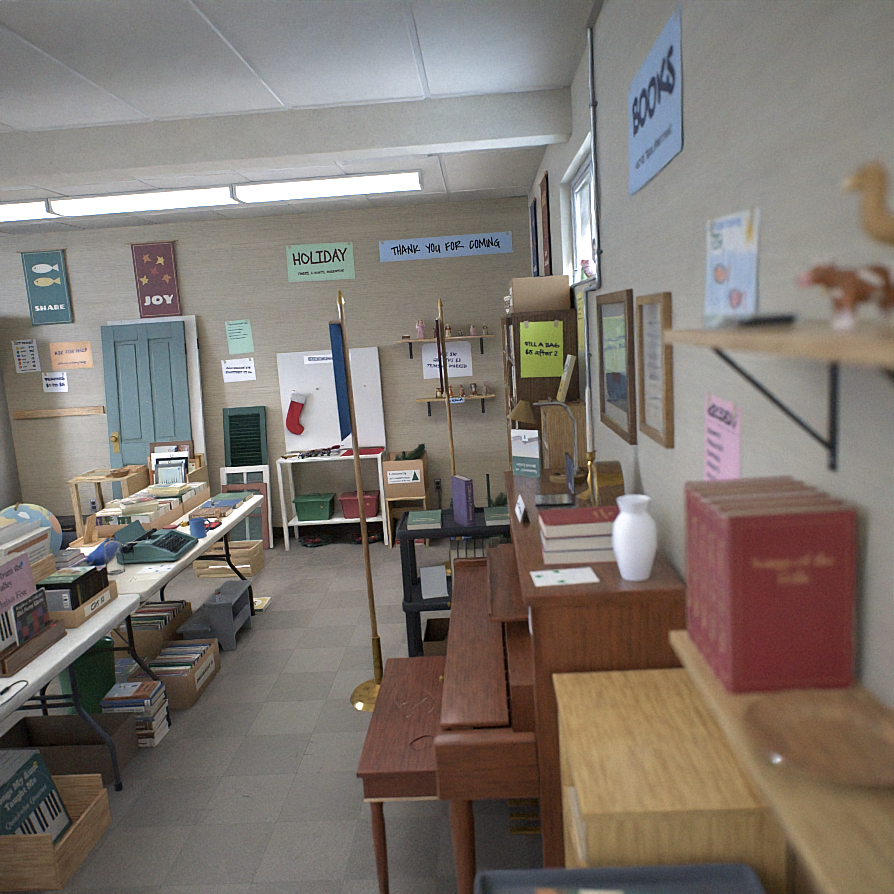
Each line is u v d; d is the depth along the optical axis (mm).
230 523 4283
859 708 876
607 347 2689
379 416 6394
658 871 1225
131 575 3418
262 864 2560
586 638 1756
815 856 670
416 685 2720
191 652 3954
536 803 2689
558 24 2571
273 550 6298
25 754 2764
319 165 4485
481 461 6502
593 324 3043
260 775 3081
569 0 2382
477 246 6212
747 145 1250
